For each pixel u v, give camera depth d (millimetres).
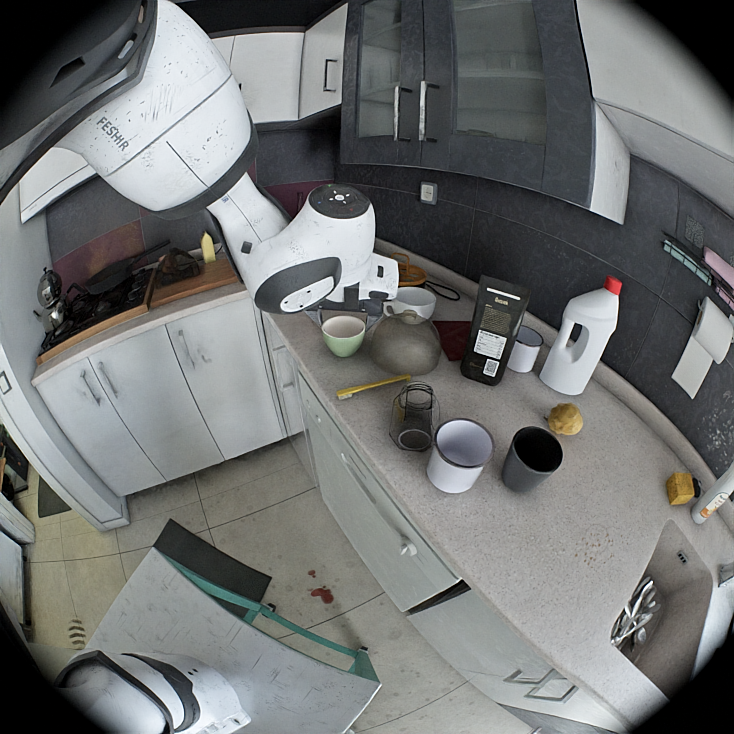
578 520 342
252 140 153
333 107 692
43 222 533
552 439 383
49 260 682
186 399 1032
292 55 641
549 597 252
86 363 695
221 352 1024
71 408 704
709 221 178
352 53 480
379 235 1270
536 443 407
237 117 122
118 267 985
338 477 775
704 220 192
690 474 300
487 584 289
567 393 571
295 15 569
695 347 325
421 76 387
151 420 975
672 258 332
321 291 354
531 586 273
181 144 104
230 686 166
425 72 373
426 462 451
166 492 1204
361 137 636
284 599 894
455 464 359
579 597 235
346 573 1014
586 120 204
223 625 262
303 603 890
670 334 395
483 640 353
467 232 861
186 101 81
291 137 1154
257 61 598
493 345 544
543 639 197
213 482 1303
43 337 655
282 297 320
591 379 617
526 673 236
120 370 802
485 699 441
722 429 242
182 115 87
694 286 294
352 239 318
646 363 477
